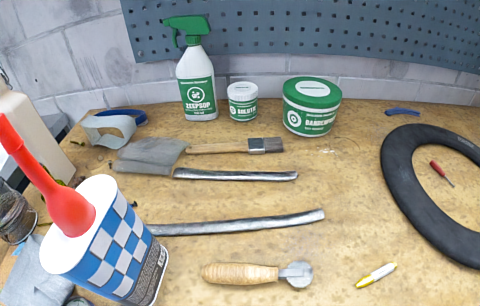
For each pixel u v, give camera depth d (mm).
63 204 129
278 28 471
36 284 222
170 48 501
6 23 401
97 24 461
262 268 254
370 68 549
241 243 303
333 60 541
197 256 288
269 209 346
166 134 508
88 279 139
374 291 231
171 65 560
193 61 440
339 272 259
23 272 232
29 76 536
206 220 334
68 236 140
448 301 193
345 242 292
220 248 298
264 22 462
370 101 600
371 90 596
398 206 327
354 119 528
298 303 234
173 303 237
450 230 255
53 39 469
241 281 244
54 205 125
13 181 419
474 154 380
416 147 421
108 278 159
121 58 532
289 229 316
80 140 508
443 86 565
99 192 177
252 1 429
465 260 216
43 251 127
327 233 306
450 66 492
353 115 543
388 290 228
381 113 549
